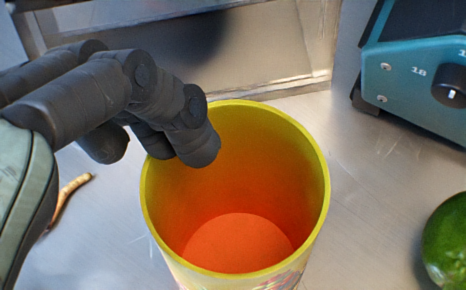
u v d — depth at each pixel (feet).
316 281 1.930
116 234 1.968
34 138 1.171
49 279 1.940
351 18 2.121
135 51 1.320
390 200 1.983
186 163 1.454
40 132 1.195
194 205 1.868
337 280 1.931
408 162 2.010
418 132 2.031
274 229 1.959
